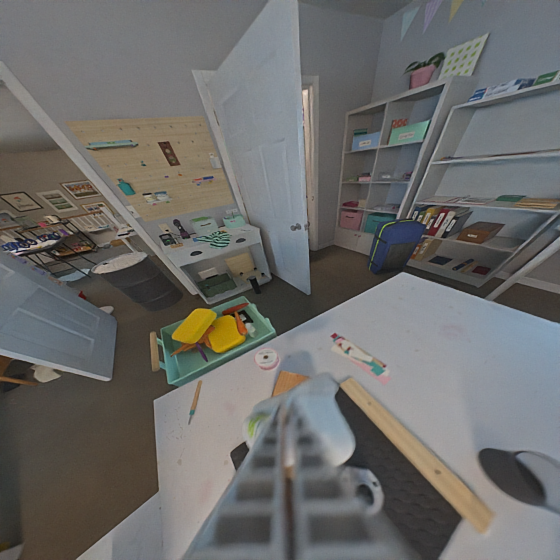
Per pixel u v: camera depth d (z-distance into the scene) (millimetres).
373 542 69
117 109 1087
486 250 1736
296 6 627
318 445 105
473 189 1578
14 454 1035
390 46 1502
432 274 1953
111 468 931
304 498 88
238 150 1354
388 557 60
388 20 1435
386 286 826
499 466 309
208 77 1177
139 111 1132
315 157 1872
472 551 275
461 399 436
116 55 976
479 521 287
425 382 476
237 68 935
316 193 2156
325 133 1781
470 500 305
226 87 1073
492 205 1363
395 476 344
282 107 865
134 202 1368
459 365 501
